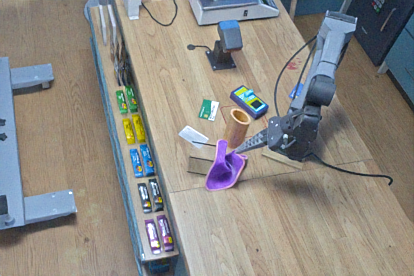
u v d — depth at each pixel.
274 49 1.708
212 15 1.727
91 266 2.181
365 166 1.421
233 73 1.633
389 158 2.578
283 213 1.322
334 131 1.496
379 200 1.354
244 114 1.385
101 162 2.516
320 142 1.470
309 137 1.110
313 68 1.301
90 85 2.834
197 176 1.386
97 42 2.028
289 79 1.623
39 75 2.662
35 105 2.733
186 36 1.737
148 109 1.530
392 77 2.904
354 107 2.786
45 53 2.983
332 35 1.182
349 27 1.197
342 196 1.359
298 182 1.383
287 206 1.336
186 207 1.326
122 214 2.340
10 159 2.270
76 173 2.472
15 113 2.695
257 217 1.313
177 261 1.533
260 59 1.676
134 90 1.873
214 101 1.553
